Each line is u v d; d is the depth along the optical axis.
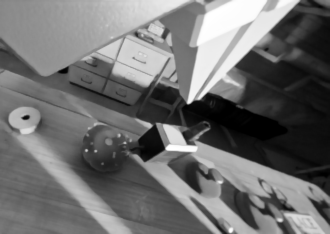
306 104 1.547
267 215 0.211
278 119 1.503
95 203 0.165
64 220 0.145
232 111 1.588
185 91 0.083
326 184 1.939
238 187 0.261
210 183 0.222
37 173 0.165
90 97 1.627
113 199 0.175
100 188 0.178
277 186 0.302
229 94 1.380
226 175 0.272
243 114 1.598
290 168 2.094
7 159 0.164
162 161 0.227
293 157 2.374
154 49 1.122
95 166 0.164
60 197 0.157
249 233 0.206
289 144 2.308
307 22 1.189
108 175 0.193
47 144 0.193
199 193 0.218
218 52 0.051
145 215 0.175
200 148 0.300
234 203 0.233
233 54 0.056
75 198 0.162
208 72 0.062
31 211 0.141
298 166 2.220
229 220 0.210
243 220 0.218
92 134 0.181
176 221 0.183
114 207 0.169
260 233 0.207
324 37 1.240
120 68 1.320
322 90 1.577
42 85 0.265
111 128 0.197
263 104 1.434
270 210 0.204
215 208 0.215
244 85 1.303
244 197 0.230
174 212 0.190
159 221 0.176
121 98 1.603
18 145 0.179
